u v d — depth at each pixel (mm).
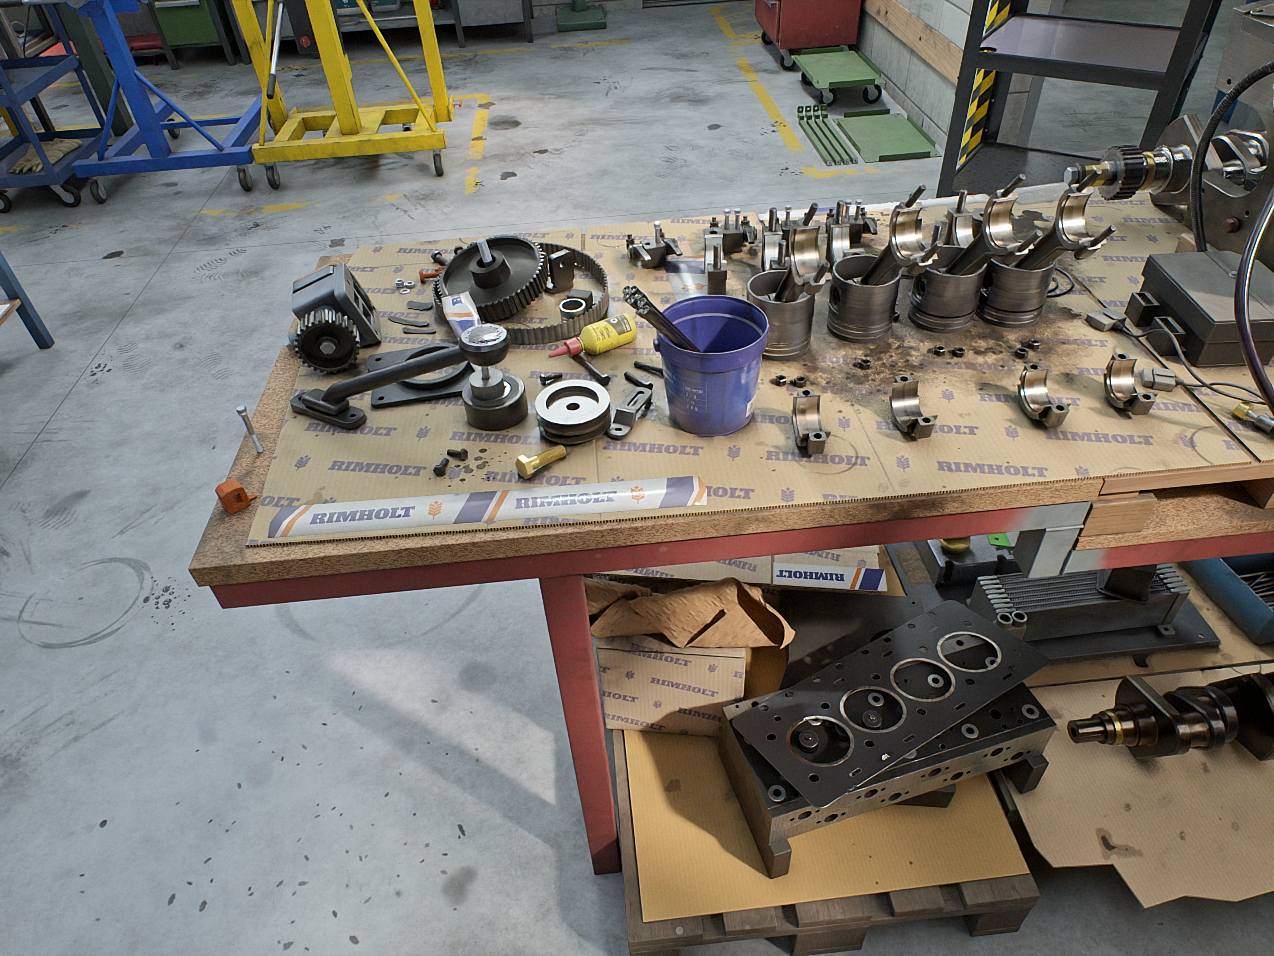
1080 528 1005
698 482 968
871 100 4458
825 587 1430
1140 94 4384
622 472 987
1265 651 1625
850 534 971
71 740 1779
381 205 3791
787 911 1338
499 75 5183
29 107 5162
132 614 2035
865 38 4840
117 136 4646
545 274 1269
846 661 1455
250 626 1989
